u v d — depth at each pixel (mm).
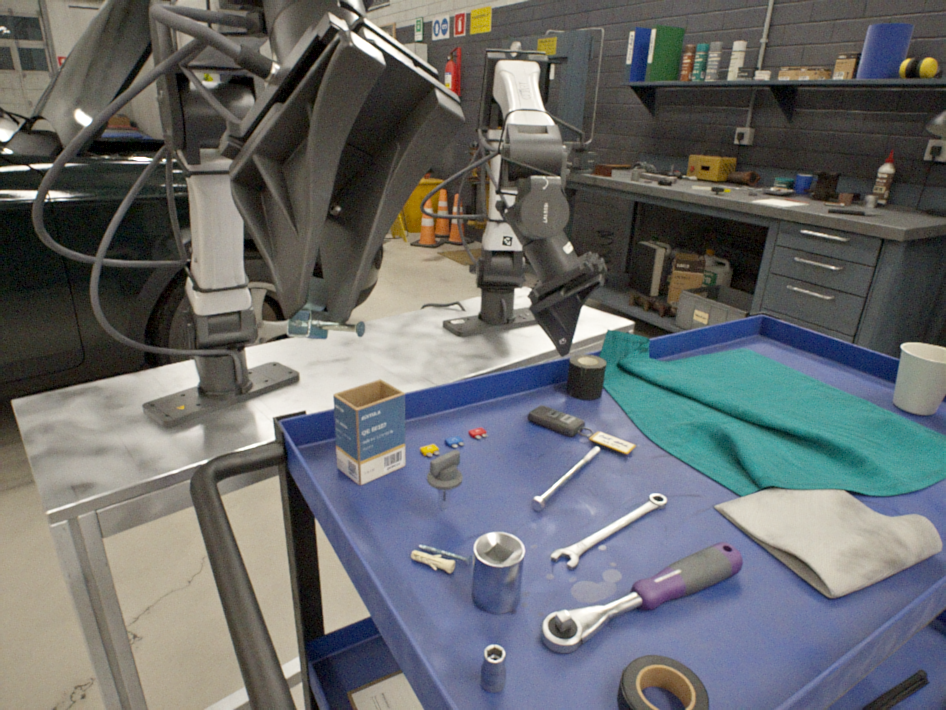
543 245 757
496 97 896
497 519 577
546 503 603
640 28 3513
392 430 626
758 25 3154
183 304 2197
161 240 2080
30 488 1985
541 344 1031
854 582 498
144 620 1501
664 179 3183
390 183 291
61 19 10911
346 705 755
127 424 728
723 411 788
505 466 663
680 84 3302
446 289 4360
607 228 4386
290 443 618
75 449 672
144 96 6316
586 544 541
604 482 641
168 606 1547
